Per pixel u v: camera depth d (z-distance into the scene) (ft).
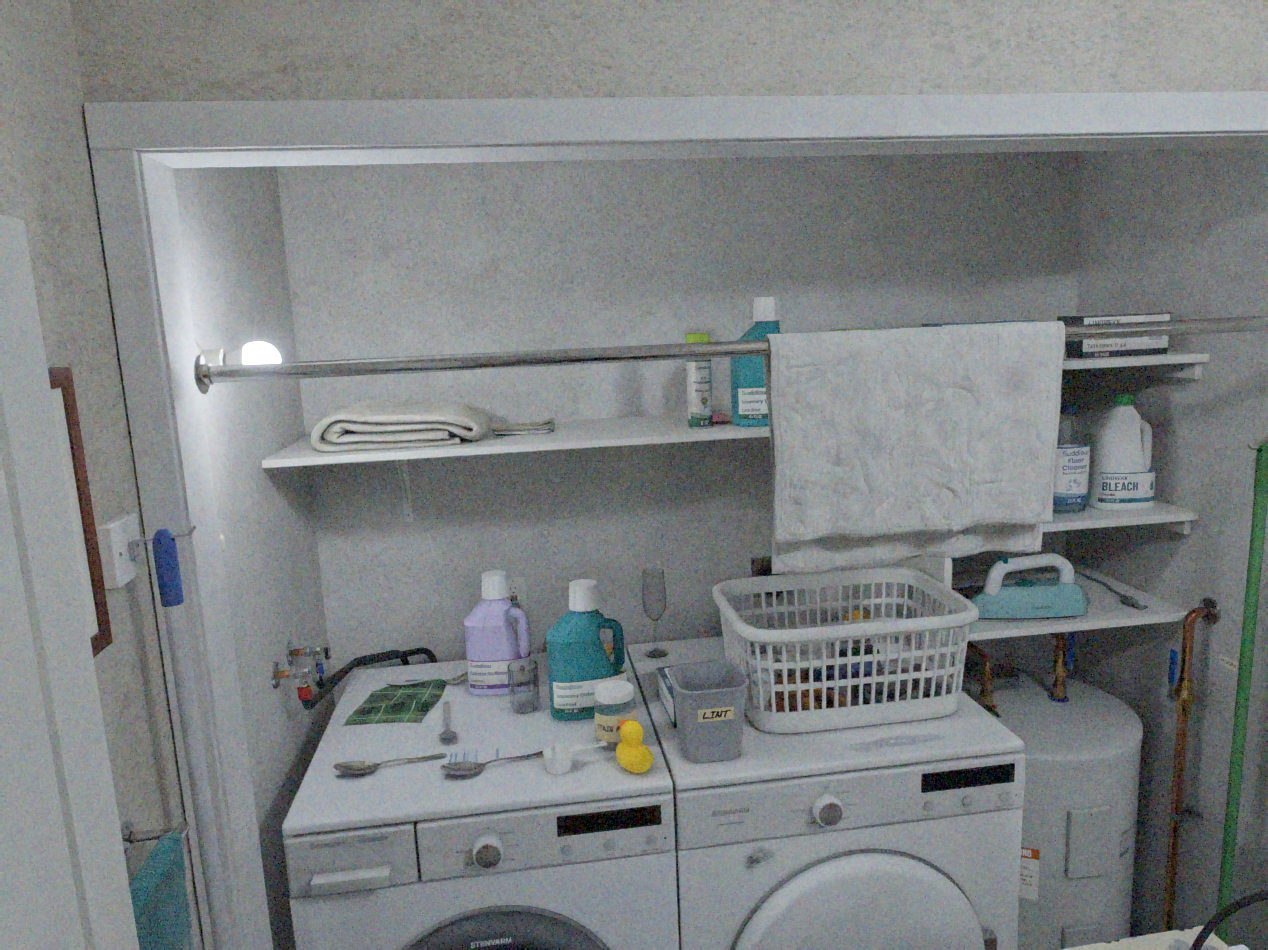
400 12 3.764
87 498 3.311
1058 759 6.457
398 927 5.122
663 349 4.310
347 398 7.071
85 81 3.639
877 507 4.557
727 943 5.452
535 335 7.198
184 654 3.738
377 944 5.122
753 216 7.288
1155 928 7.336
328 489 7.169
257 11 3.686
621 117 3.923
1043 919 6.701
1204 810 6.706
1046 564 6.696
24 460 2.196
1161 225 6.750
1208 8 4.266
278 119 3.727
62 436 3.184
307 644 6.699
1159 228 6.773
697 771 5.315
